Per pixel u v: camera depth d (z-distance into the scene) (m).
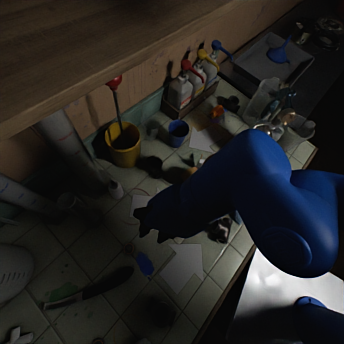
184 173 0.573
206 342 1.139
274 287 0.583
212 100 0.790
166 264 0.515
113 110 0.543
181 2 0.274
